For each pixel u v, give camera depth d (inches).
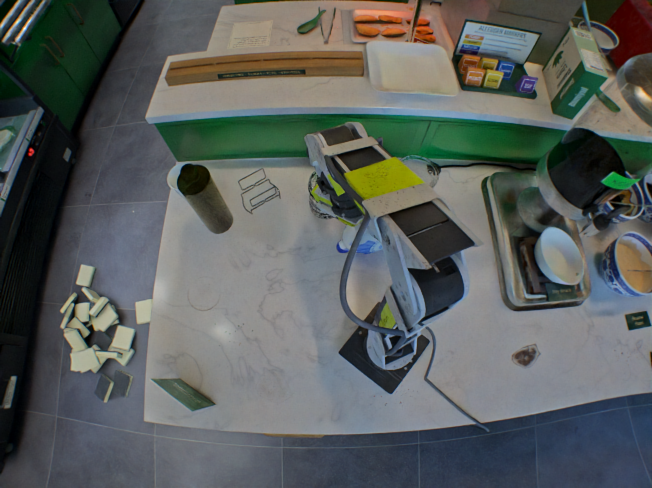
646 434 50.68
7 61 51.22
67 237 66.39
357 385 26.72
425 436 52.94
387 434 53.26
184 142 31.35
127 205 69.06
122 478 49.09
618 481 47.98
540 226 29.31
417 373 27.00
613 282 27.12
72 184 71.48
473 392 26.28
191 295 29.40
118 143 75.44
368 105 27.10
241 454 51.92
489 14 30.13
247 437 53.05
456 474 50.17
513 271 28.31
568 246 27.54
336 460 51.72
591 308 28.59
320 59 27.61
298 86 27.91
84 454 50.21
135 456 50.81
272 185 33.36
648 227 31.86
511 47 27.03
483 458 50.98
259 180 33.58
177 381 25.29
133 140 75.59
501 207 30.57
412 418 25.67
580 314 28.42
